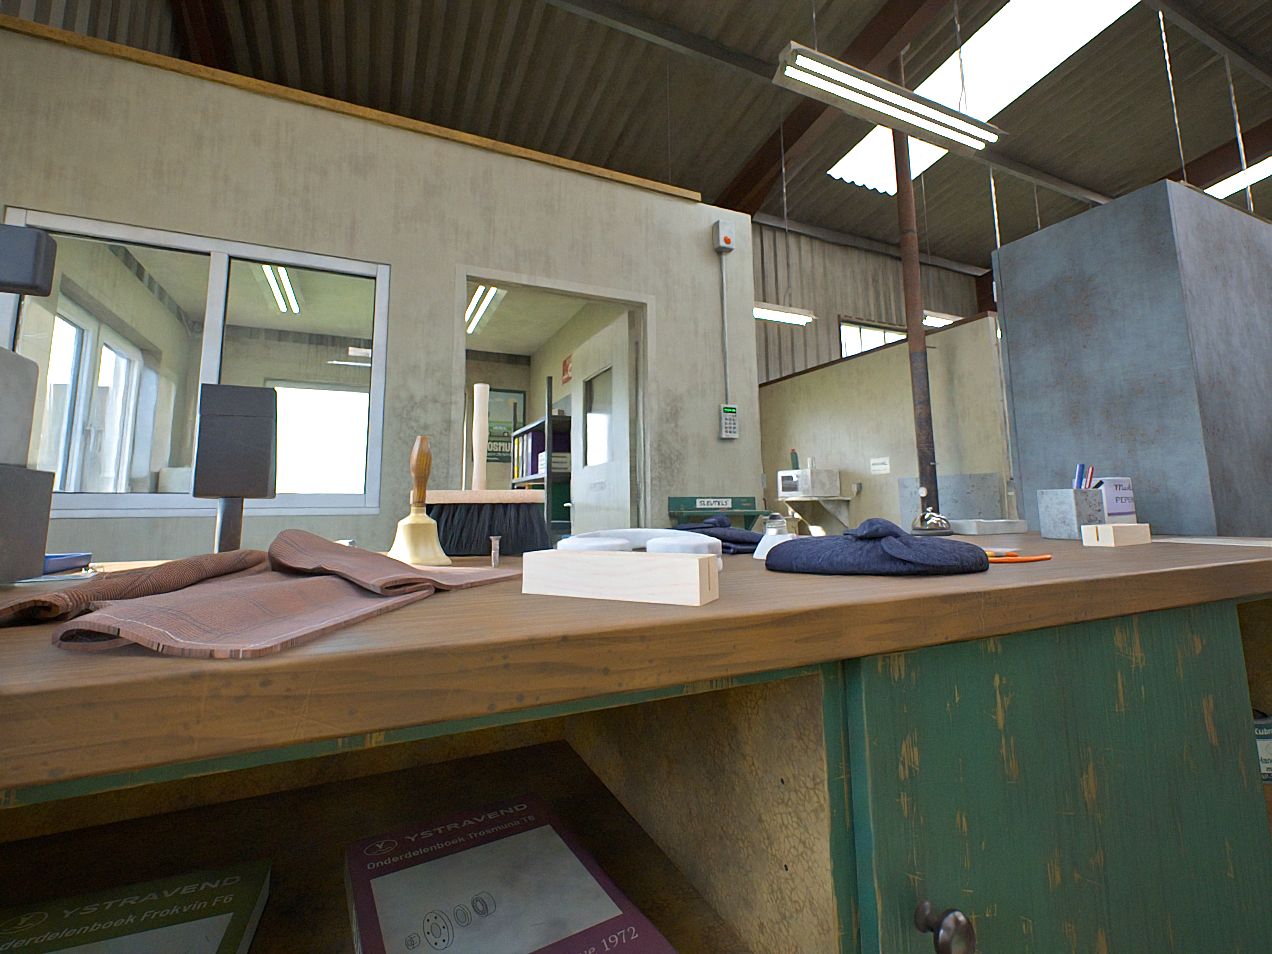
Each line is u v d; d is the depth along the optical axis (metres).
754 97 5.299
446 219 2.397
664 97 5.255
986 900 0.440
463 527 0.823
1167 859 0.543
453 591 0.466
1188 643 0.607
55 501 1.780
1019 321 1.565
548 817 0.633
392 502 2.173
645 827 0.668
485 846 0.580
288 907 0.543
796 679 0.449
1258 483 1.288
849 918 0.409
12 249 0.520
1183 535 1.231
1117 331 1.357
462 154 2.462
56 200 1.866
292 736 0.257
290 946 0.494
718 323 2.916
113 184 1.935
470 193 2.455
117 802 0.701
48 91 1.893
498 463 5.258
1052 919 0.468
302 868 0.602
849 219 7.293
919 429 4.375
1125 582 0.546
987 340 4.192
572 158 5.923
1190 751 0.582
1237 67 5.371
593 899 0.500
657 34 4.501
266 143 2.147
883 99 3.004
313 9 4.257
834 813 0.415
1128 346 1.336
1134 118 5.920
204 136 2.065
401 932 0.463
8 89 1.851
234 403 0.753
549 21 4.462
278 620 0.321
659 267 2.810
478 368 5.291
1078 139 6.196
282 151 2.167
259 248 2.103
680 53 4.808
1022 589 0.481
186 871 0.599
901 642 0.417
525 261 2.521
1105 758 0.523
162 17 3.536
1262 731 0.932
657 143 5.778
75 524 1.785
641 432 2.715
